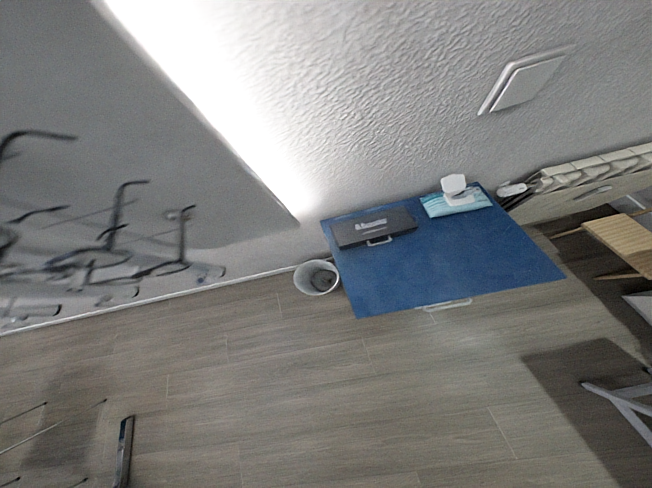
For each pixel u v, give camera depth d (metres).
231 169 0.291
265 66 0.239
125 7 0.177
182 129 0.219
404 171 0.512
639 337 0.929
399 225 0.550
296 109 0.298
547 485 0.804
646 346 0.913
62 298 1.002
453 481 0.856
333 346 1.160
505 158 0.548
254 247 0.838
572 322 0.998
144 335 1.422
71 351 1.482
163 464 1.082
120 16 0.165
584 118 0.450
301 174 0.444
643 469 0.775
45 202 0.281
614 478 0.779
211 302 1.427
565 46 0.280
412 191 0.629
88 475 1.129
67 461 1.180
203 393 1.190
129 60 0.158
